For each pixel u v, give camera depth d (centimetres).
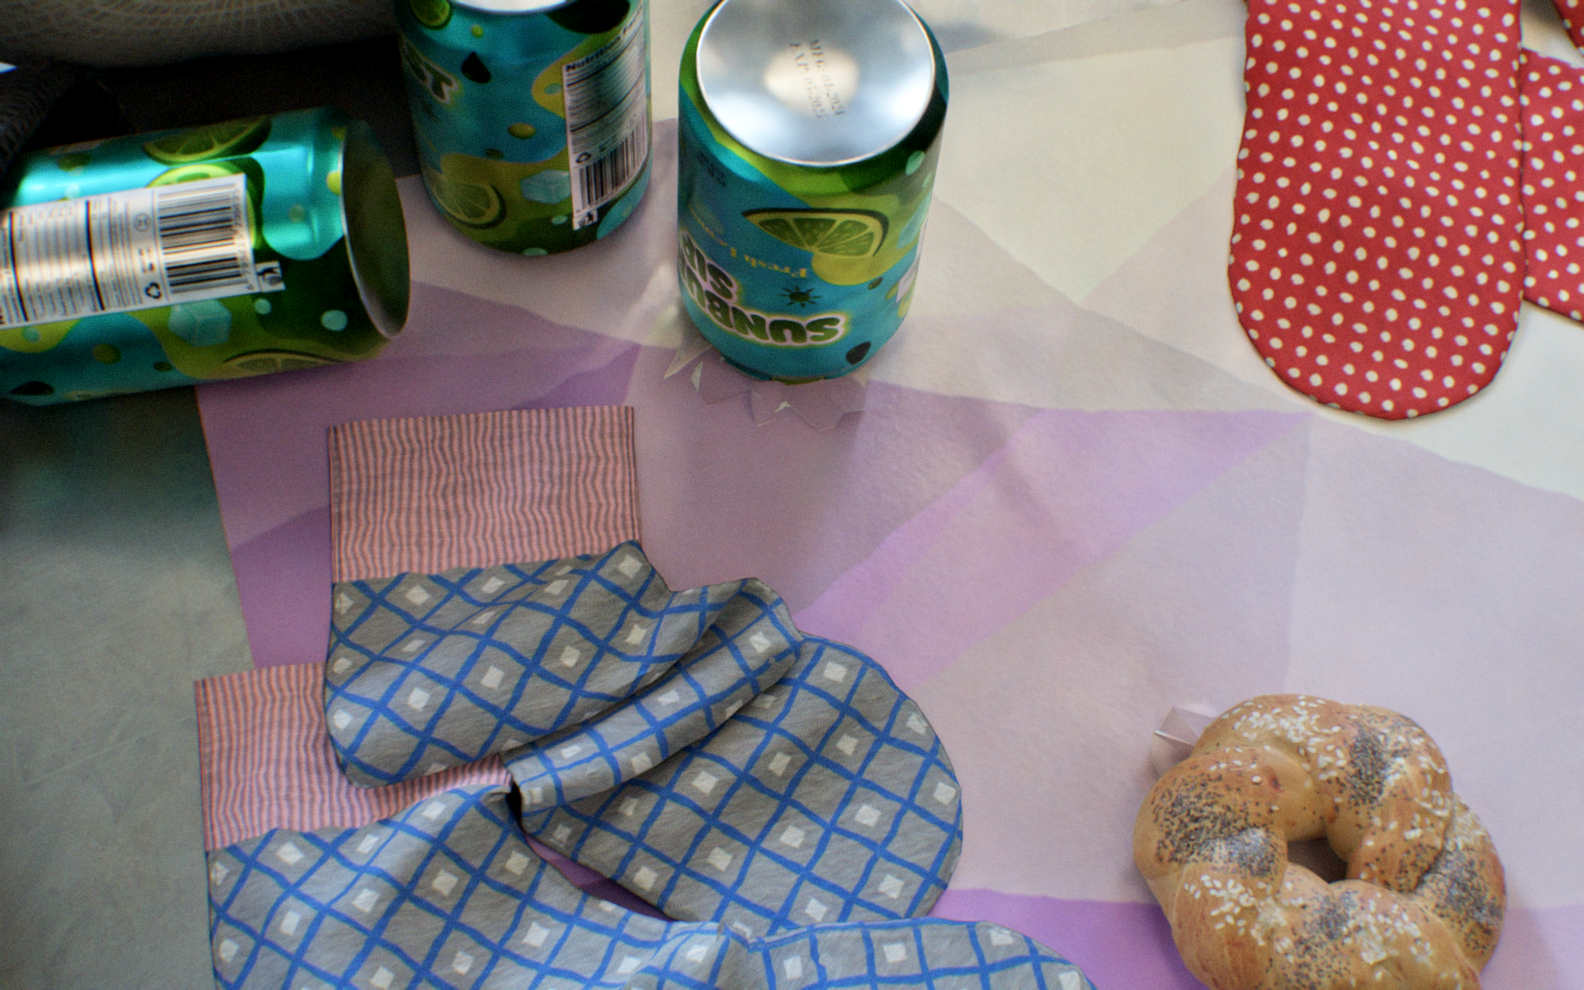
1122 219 70.8
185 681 63.3
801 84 59.3
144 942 60.3
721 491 66.4
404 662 62.2
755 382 67.8
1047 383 68.4
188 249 60.4
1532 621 65.9
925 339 68.8
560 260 69.3
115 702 63.0
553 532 65.3
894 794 62.5
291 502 65.6
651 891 61.1
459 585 64.5
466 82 61.3
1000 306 69.4
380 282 64.6
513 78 60.7
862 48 59.6
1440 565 66.6
